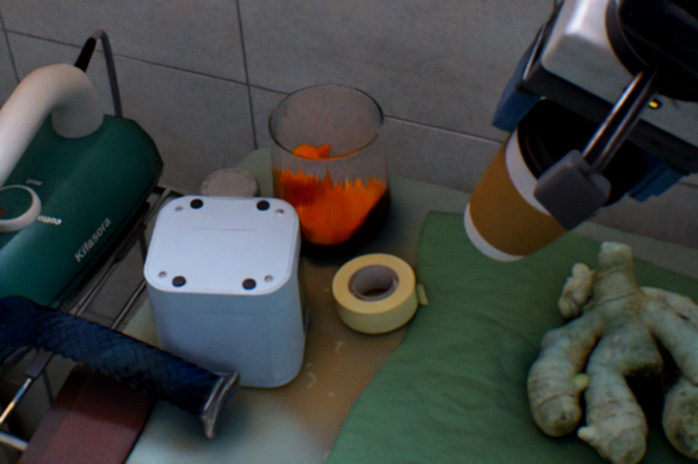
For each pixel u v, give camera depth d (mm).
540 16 900
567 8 631
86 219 948
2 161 884
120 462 804
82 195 950
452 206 944
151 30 1099
